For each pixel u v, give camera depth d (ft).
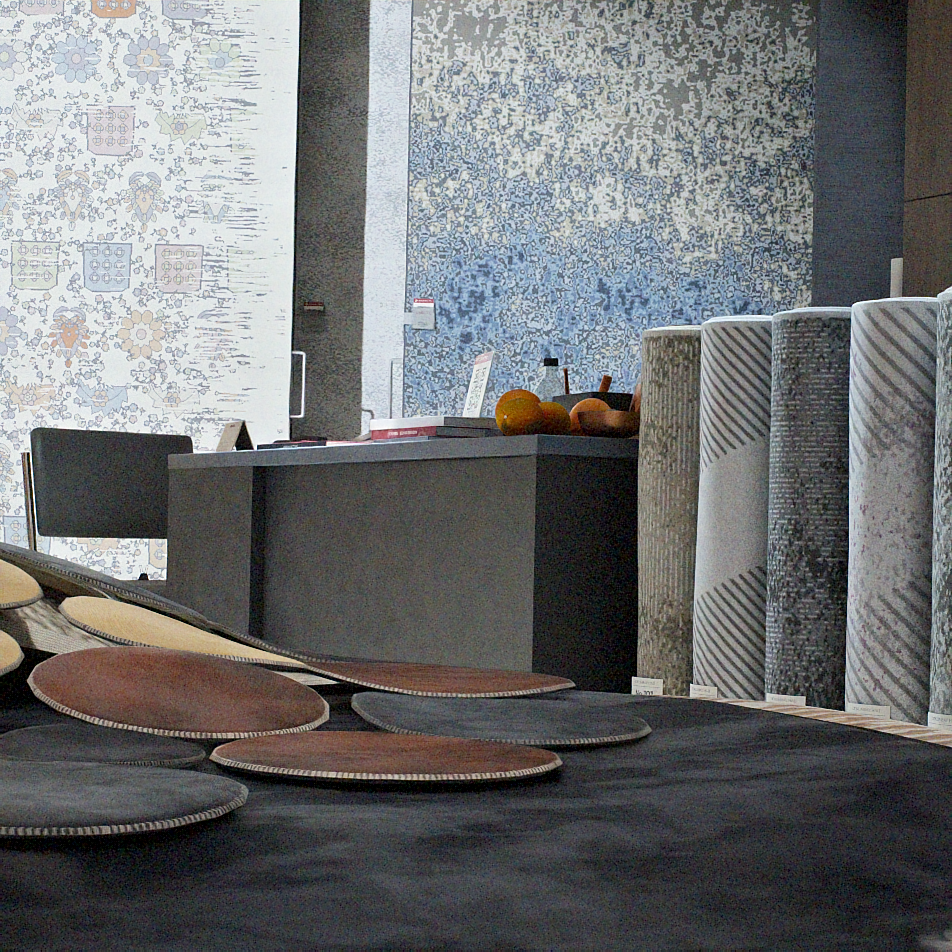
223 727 3.367
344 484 13.562
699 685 10.674
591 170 25.241
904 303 9.629
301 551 14.065
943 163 22.983
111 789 2.696
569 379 25.173
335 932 2.322
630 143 25.255
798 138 25.270
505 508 11.861
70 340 24.491
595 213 25.228
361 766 3.016
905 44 24.206
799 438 10.136
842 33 24.204
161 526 17.714
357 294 25.833
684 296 25.213
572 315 25.193
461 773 2.982
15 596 3.972
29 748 3.121
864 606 9.692
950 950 2.399
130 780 2.785
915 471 9.600
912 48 23.468
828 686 10.058
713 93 25.279
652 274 25.215
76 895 2.338
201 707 3.469
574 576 11.522
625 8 25.299
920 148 23.302
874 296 24.127
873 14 24.212
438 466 12.527
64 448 17.292
